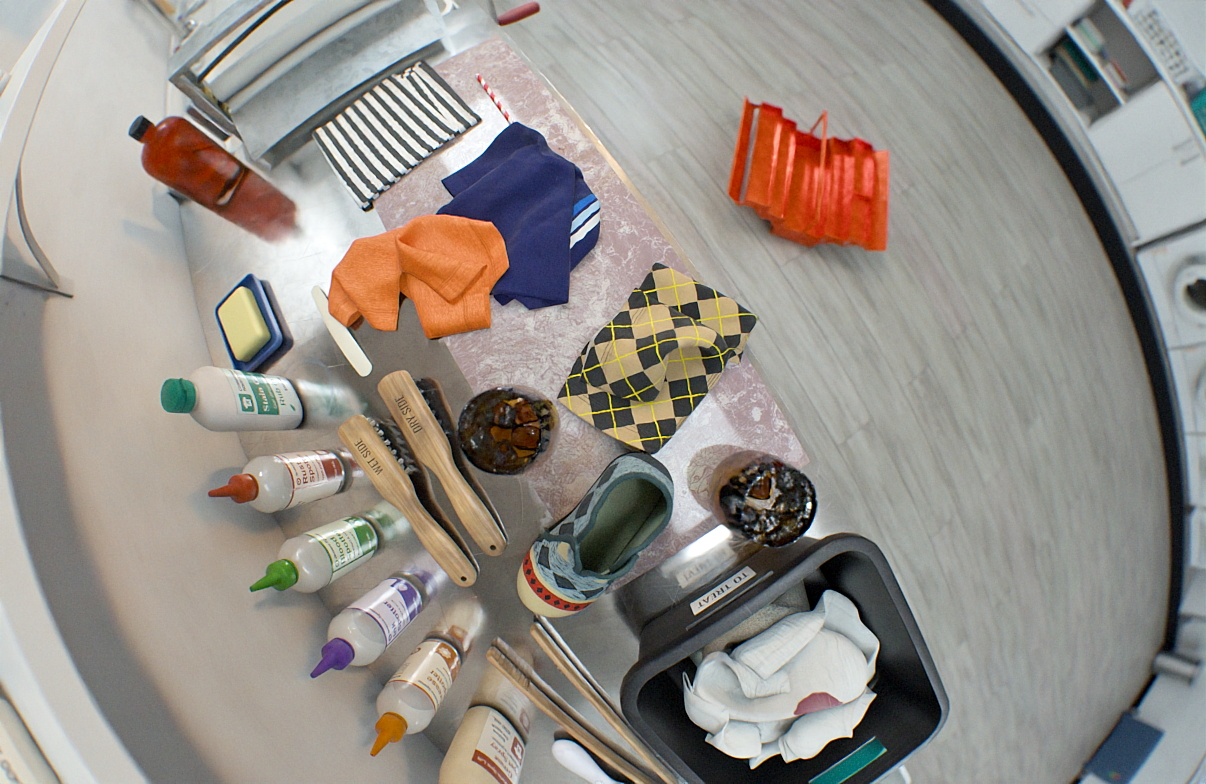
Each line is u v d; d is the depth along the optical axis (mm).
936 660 1258
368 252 459
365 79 489
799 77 1508
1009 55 1432
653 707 340
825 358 1383
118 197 345
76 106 244
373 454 417
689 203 1435
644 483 437
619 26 1527
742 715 325
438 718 424
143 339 349
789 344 1387
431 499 454
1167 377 1236
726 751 317
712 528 450
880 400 1369
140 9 384
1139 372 1392
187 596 261
